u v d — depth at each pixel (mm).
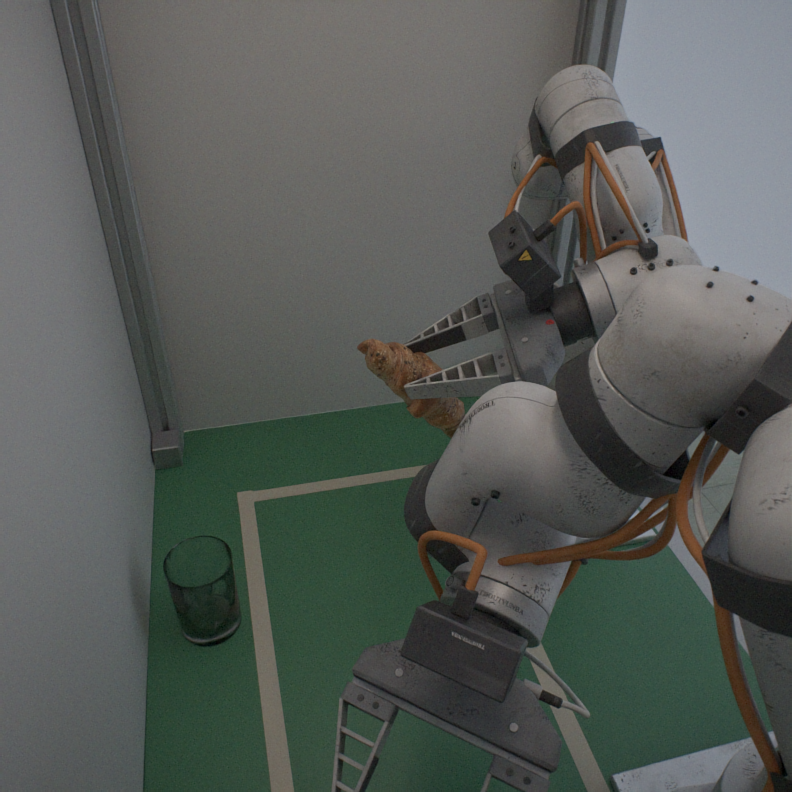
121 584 657
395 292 992
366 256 950
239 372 1006
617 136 654
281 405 1056
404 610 786
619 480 416
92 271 718
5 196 460
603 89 688
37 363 484
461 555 509
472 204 943
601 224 654
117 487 700
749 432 350
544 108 718
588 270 626
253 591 805
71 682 462
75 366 592
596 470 417
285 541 867
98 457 634
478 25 816
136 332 890
